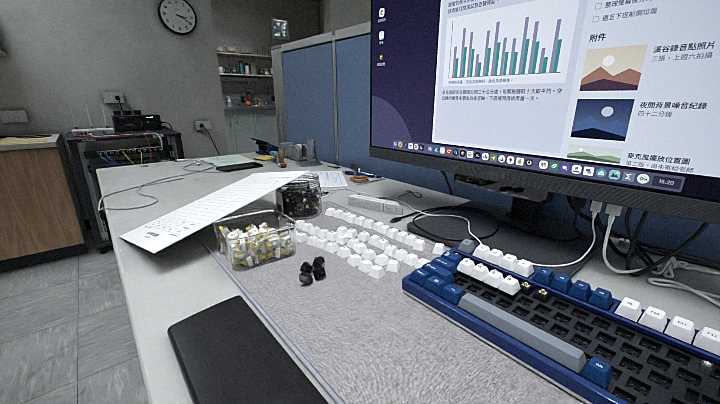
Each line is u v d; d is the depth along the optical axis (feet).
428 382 0.939
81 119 7.792
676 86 1.156
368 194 2.787
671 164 1.206
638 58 1.217
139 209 2.424
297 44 4.319
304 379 0.886
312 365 0.998
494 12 1.575
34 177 6.146
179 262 1.645
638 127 1.256
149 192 2.857
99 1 7.515
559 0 1.367
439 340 1.101
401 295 1.351
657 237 1.845
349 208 2.438
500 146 1.684
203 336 1.064
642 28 1.193
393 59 2.105
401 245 1.806
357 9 11.846
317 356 1.034
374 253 1.660
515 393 0.904
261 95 18.593
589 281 1.469
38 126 7.360
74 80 7.558
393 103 2.180
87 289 5.752
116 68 7.981
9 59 6.856
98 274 6.239
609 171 1.354
